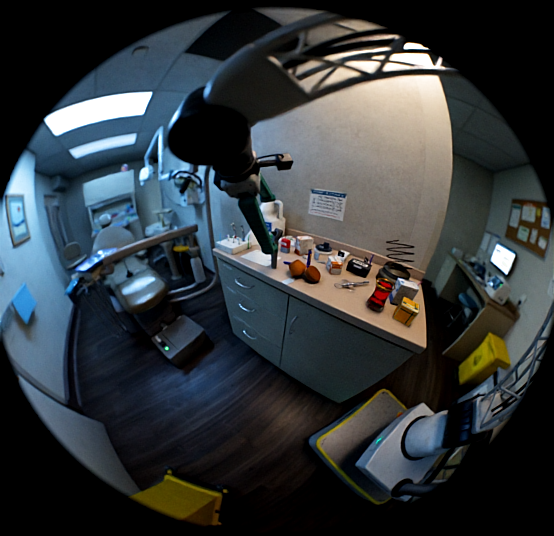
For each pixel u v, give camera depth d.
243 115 0.088
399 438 0.187
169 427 0.479
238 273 0.719
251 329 0.900
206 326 1.321
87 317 1.038
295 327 0.609
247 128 0.104
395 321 0.359
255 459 0.399
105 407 0.364
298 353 0.681
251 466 0.350
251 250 0.758
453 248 1.372
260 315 0.750
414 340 0.290
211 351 1.096
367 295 0.469
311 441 0.438
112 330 1.030
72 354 0.522
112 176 1.463
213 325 1.340
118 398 0.497
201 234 1.817
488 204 0.690
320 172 0.674
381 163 0.470
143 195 2.838
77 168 0.870
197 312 1.466
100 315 1.142
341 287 0.491
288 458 0.410
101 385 0.503
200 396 0.749
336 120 0.469
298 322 0.583
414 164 0.375
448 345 0.914
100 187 1.367
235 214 1.236
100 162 1.301
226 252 0.732
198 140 0.103
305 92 0.064
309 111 0.507
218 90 0.054
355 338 0.433
